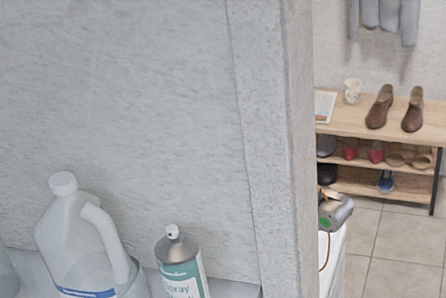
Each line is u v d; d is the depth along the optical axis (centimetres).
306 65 85.6
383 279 292.0
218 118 85.0
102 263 93.9
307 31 83.4
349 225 316.8
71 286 92.4
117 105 86.7
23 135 94.1
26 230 110.2
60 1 77.0
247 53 75.3
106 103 86.8
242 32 73.5
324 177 323.4
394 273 294.6
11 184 102.4
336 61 308.7
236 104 82.8
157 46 78.9
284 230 95.5
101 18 77.6
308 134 93.3
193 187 95.0
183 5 74.3
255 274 106.6
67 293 93.9
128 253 101.9
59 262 88.8
